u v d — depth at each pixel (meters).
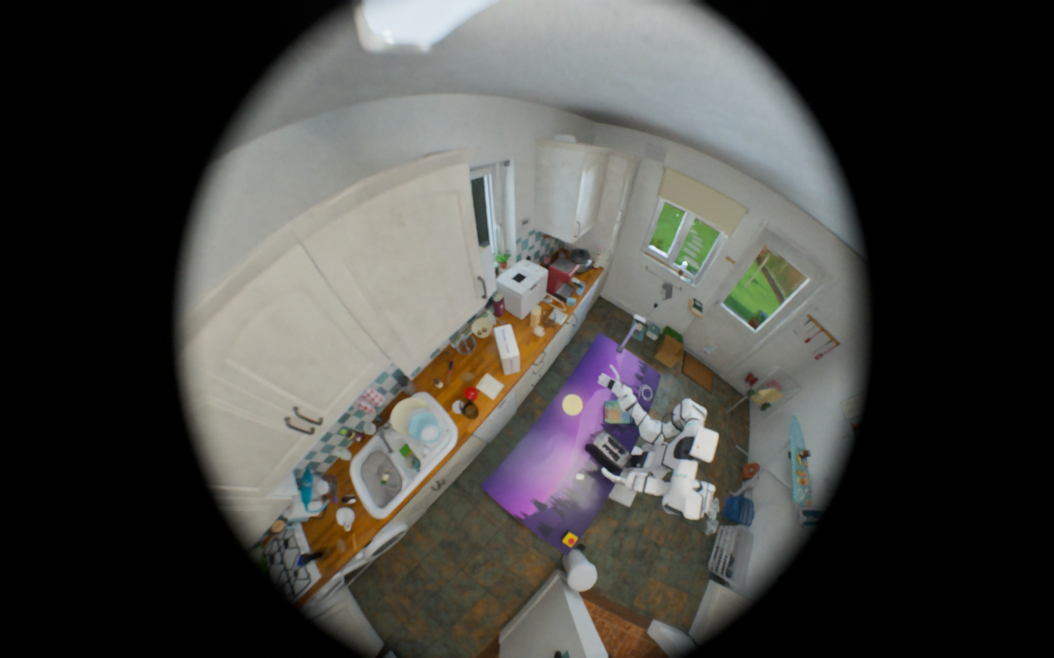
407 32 0.062
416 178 0.448
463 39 0.162
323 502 0.595
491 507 1.392
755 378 1.447
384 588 0.676
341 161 0.376
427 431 0.964
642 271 2.320
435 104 0.498
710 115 0.284
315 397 0.422
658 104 0.404
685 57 0.115
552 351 1.873
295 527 0.389
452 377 1.302
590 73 0.315
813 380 0.745
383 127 0.418
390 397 1.147
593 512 0.830
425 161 0.411
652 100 0.388
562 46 0.197
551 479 0.985
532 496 0.921
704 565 0.684
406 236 0.533
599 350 1.552
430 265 0.677
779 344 1.155
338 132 0.308
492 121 0.752
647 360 2.358
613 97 0.495
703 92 0.191
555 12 0.101
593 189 1.332
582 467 1.021
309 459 0.623
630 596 0.701
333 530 0.517
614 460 0.943
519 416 1.989
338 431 0.805
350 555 0.456
